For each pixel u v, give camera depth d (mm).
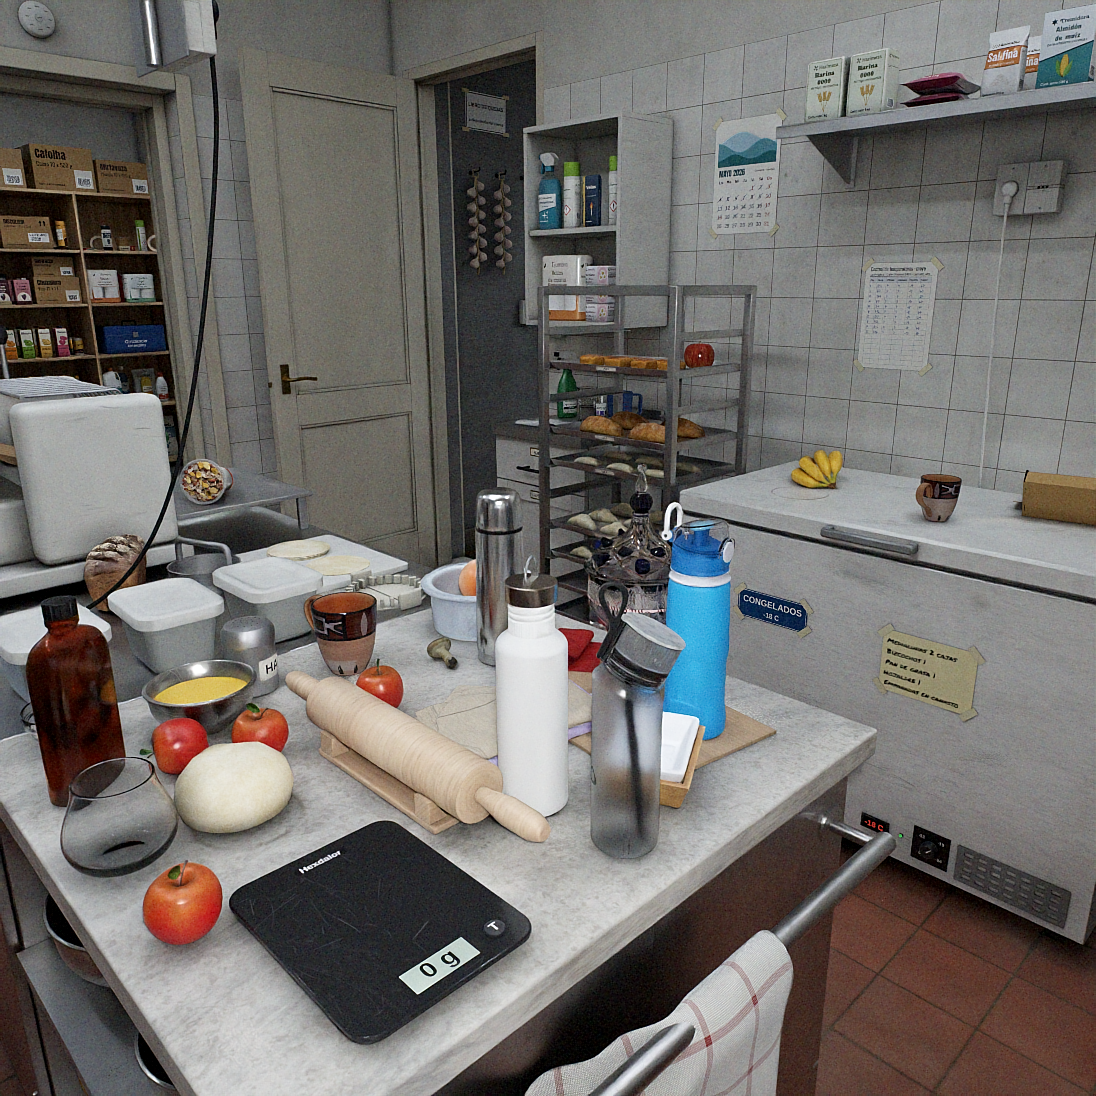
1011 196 2219
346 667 1199
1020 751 1856
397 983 656
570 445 2976
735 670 2357
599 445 3007
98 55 3121
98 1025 1150
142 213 6522
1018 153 2236
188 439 3777
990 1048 1669
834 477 2368
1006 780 1890
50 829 874
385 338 3995
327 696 1000
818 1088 1588
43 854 836
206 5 1139
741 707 1117
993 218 2308
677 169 2969
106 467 1546
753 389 2930
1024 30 1990
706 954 911
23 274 6129
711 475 2581
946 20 2293
